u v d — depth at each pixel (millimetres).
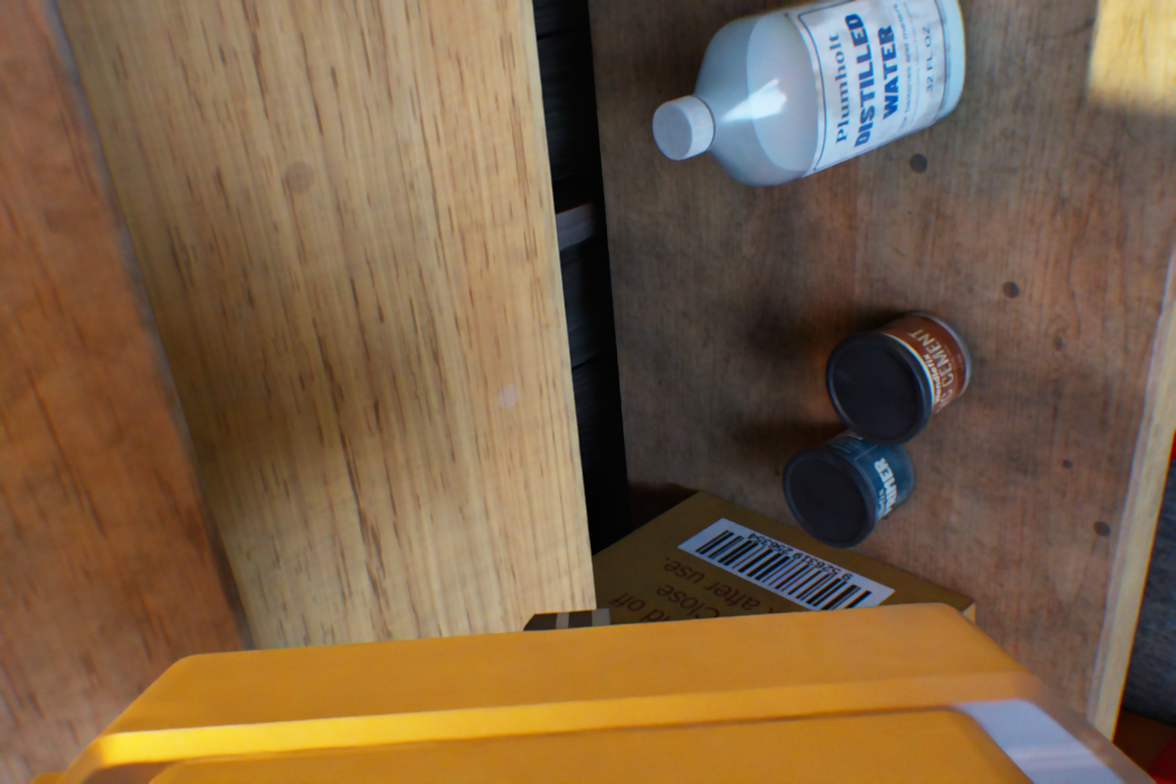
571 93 1116
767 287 879
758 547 944
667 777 90
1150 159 608
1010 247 697
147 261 222
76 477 169
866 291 801
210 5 214
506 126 272
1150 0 577
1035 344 709
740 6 791
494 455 304
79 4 199
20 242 153
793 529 963
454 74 257
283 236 240
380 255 259
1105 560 730
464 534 306
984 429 766
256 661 119
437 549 301
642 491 1133
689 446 1041
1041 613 789
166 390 175
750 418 956
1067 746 100
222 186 227
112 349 166
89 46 202
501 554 319
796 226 830
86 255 160
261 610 268
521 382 302
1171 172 602
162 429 176
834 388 770
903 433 736
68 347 162
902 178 740
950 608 121
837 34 588
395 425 278
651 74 889
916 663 105
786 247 846
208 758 99
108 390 168
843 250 803
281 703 106
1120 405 679
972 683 101
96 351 165
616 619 879
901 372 718
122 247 163
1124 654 833
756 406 944
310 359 255
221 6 216
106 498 173
